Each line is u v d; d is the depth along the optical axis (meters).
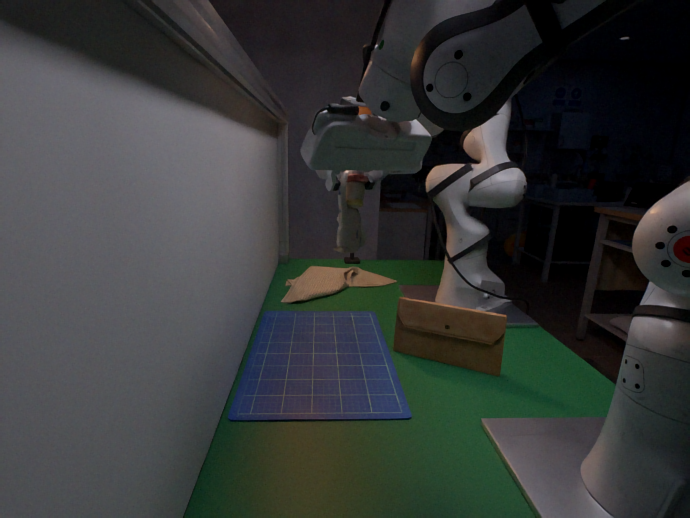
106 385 0.285
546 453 0.552
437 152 5.774
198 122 0.495
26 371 0.206
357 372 0.764
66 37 0.235
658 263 0.346
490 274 1.081
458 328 0.780
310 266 1.480
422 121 0.774
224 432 0.594
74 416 0.248
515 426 0.606
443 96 0.362
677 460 0.412
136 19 0.325
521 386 0.736
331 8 2.367
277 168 1.450
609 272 2.611
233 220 0.706
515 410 0.664
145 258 0.347
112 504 0.295
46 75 0.219
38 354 0.215
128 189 0.314
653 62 5.636
